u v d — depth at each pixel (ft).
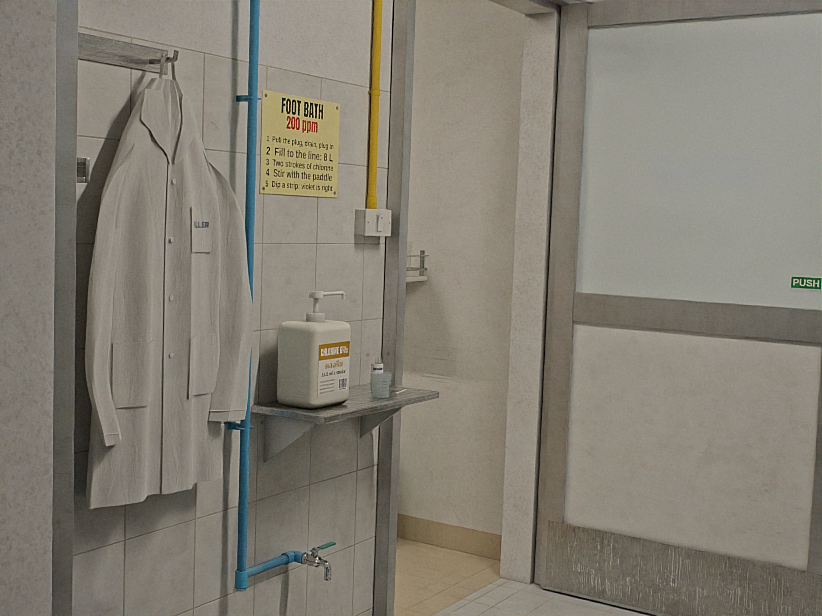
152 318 7.131
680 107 11.549
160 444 7.296
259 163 8.252
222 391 7.691
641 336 11.904
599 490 12.273
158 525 7.647
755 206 11.169
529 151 12.585
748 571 11.342
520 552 12.922
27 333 4.249
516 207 12.716
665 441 11.814
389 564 9.935
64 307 4.479
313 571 9.229
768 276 11.133
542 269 12.571
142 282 6.979
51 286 4.328
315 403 8.230
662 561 11.858
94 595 7.201
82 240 6.891
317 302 8.432
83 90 6.807
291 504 8.904
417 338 14.277
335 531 9.454
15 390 4.222
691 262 11.569
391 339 9.765
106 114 6.975
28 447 4.294
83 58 6.774
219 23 7.782
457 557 13.823
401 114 9.583
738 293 11.311
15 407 4.228
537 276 12.611
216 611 8.230
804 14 10.807
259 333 8.402
